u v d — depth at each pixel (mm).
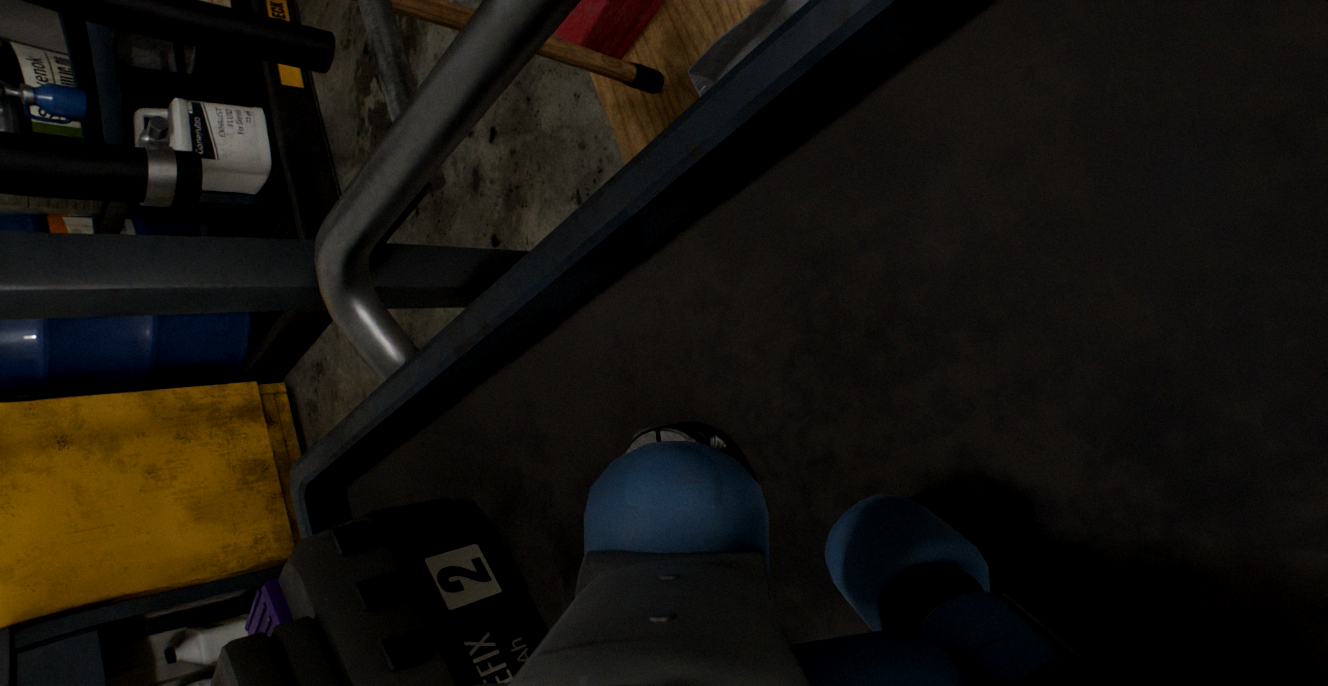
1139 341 127
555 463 238
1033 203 138
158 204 318
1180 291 122
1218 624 120
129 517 1945
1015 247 141
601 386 221
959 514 152
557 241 201
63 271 319
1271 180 112
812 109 165
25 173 276
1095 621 134
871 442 164
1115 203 129
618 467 94
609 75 879
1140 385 128
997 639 107
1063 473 138
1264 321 114
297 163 2112
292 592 223
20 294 307
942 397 153
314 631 207
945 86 148
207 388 2246
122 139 1800
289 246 407
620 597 60
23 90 1842
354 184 285
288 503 2311
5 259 306
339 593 217
